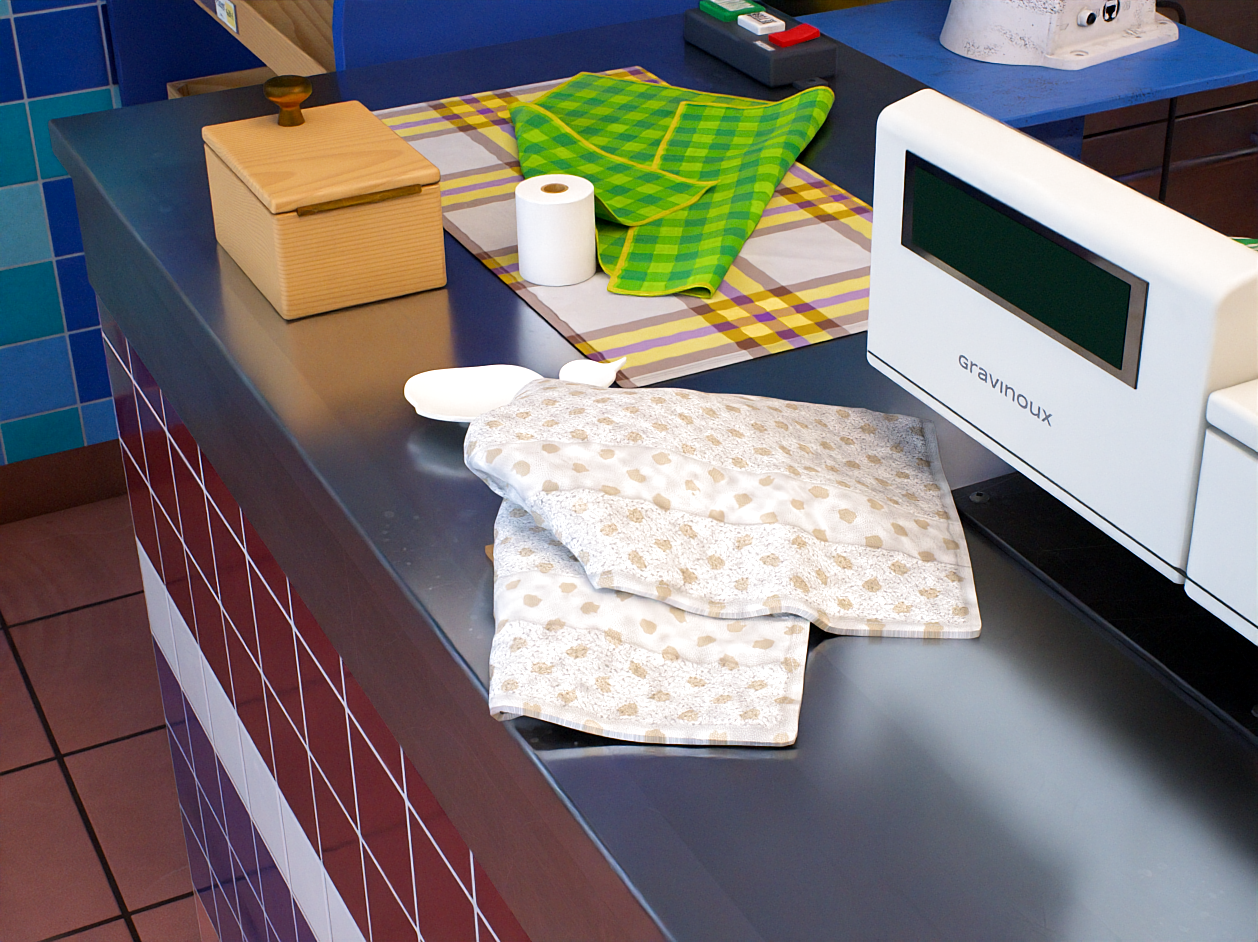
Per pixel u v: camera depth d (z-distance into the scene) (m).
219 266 1.326
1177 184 2.697
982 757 0.857
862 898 0.781
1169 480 0.852
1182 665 0.904
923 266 0.985
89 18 2.517
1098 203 0.871
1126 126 2.611
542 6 1.767
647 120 1.549
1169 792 0.834
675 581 0.933
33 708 2.390
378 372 1.186
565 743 0.870
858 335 1.218
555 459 0.968
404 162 1.260
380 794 1.191
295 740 1.373
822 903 0.779
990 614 0.952
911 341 1.012
